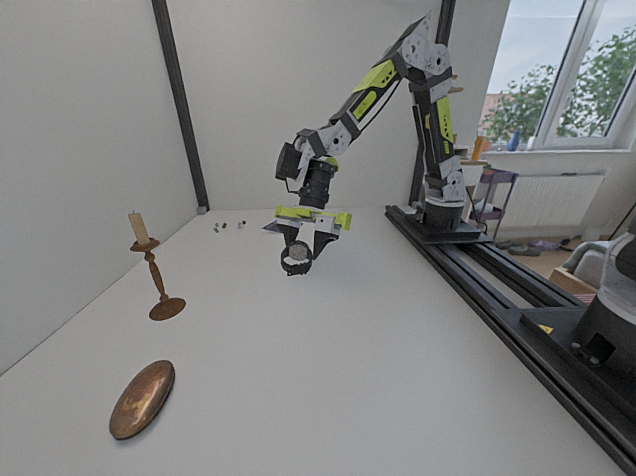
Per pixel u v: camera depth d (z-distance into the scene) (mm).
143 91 606
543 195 2139
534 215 2223
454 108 1886
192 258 589
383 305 428
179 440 245
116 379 305
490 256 515
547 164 2117
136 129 577
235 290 471
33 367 322
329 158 475
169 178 712
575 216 2246
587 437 244
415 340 357
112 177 501
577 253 1191
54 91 389
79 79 433
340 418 262
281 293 461
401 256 589
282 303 435
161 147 676
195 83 758
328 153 442
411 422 258
